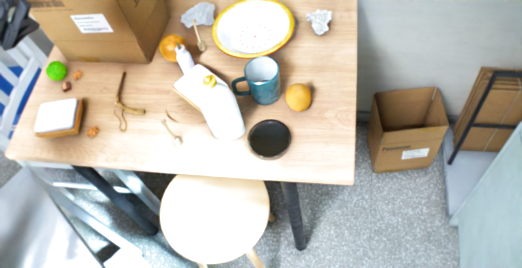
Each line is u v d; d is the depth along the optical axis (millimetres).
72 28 1075
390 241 1565
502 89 1308
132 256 1508
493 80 1167
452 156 1591
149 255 1657
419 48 1407
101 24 1042
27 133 1101
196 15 1175
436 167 1688
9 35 606
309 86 1056
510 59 1373
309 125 999
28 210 934
